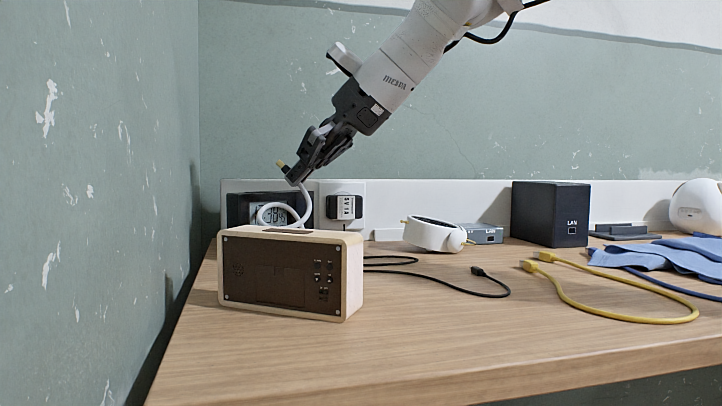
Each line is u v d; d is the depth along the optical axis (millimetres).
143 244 356
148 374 364
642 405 1153
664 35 1068
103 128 256
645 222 962
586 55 1015
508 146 982
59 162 194
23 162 161
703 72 1110
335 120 588
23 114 161
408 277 553
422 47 555
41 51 175
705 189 881
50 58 184
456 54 932
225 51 816
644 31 1052
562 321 399
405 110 914
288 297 409
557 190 743
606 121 1044
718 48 1117
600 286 517
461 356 325
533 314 418
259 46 831
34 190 170
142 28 356
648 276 544
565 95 1009
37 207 172
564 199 748
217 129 824
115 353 273
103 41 256
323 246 392
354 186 787
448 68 931
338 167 889
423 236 693
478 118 958
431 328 381
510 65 967
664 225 977
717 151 1144
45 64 179
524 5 571
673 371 355
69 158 205
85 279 224
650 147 1085
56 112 190
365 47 882
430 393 298
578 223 759
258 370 299
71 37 207
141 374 340
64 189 199
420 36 550
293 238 400
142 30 356
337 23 864
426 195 834
